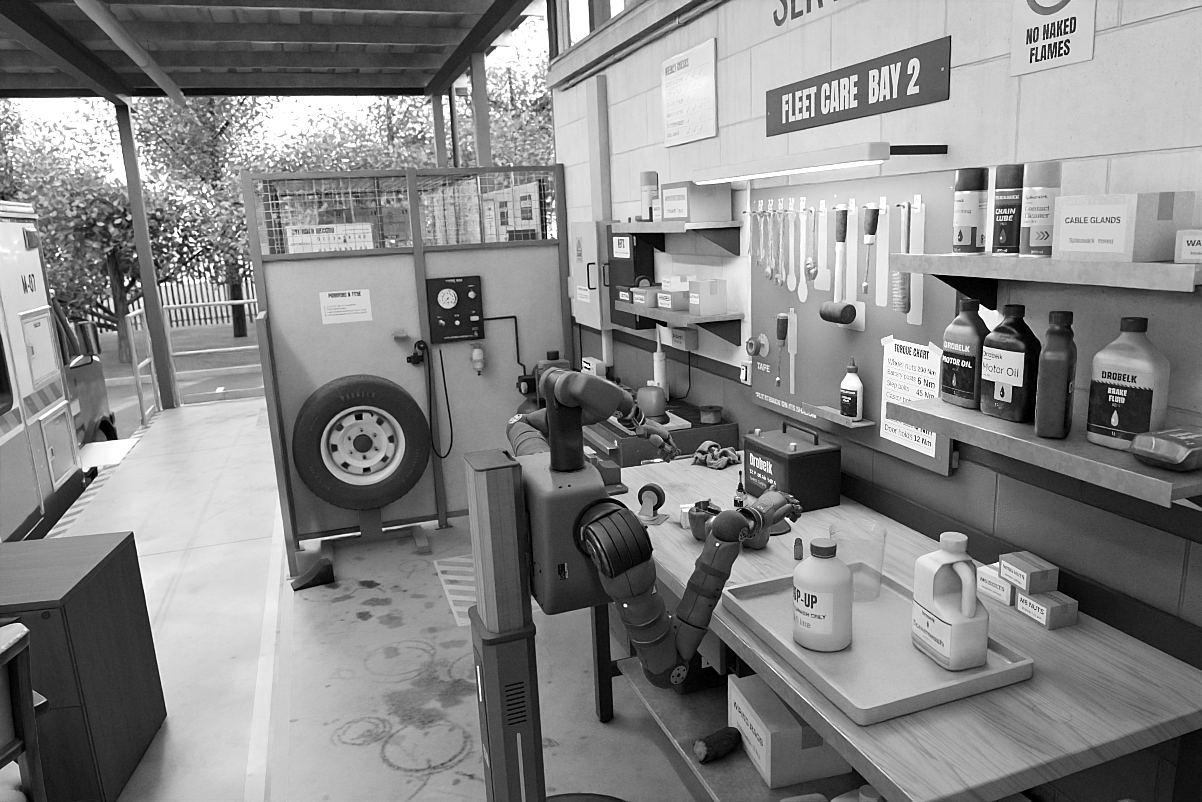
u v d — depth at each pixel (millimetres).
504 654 1666
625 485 2626
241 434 7407
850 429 2354
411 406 4388
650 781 2590
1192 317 1416
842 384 2270
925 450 2063
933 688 1379
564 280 4843
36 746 1963
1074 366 1480
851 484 2393
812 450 2286
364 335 4553
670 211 2945
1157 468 1306
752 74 2689
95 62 7131
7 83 8066
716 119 2942
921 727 1333
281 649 3521
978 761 1243
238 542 4784
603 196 4043
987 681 1413
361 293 4505
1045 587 1662
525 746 1722
